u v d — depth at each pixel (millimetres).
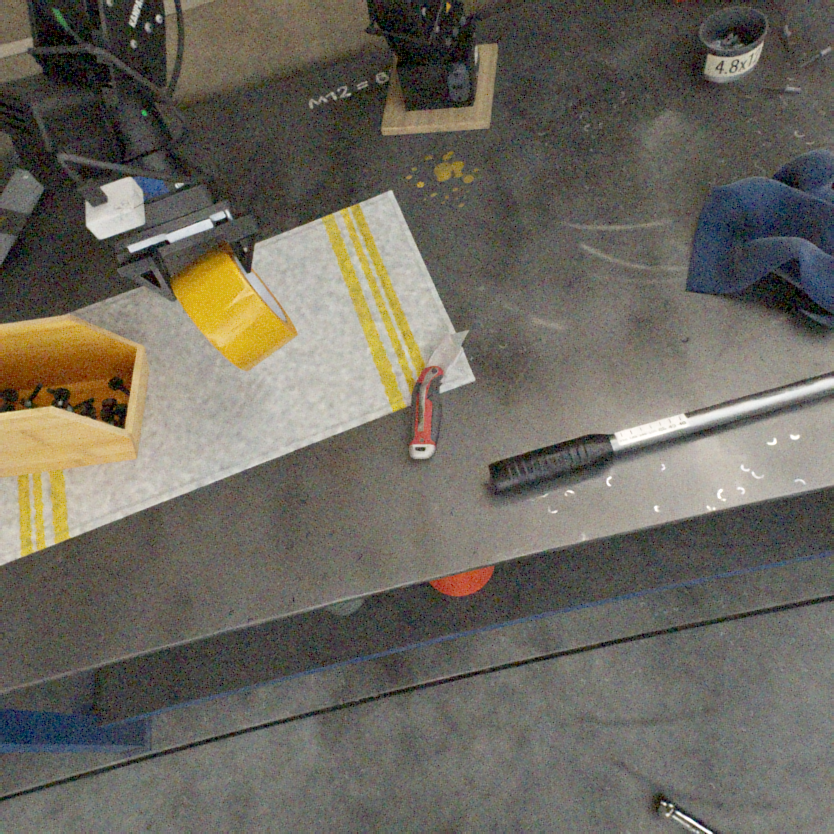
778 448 706
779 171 806
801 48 930
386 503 754
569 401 769
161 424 848
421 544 727
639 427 712
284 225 964
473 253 884
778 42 942
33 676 742
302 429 809
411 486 758
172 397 863
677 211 855
